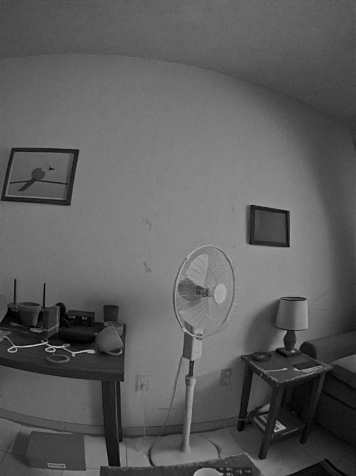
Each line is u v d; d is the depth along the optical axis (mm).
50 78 1178
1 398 906
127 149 1253
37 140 1132
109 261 1170
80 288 1119
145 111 1303
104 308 1060
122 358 700
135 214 1227
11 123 1096
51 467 632
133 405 1102
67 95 1197
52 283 1085
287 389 1333
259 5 847
